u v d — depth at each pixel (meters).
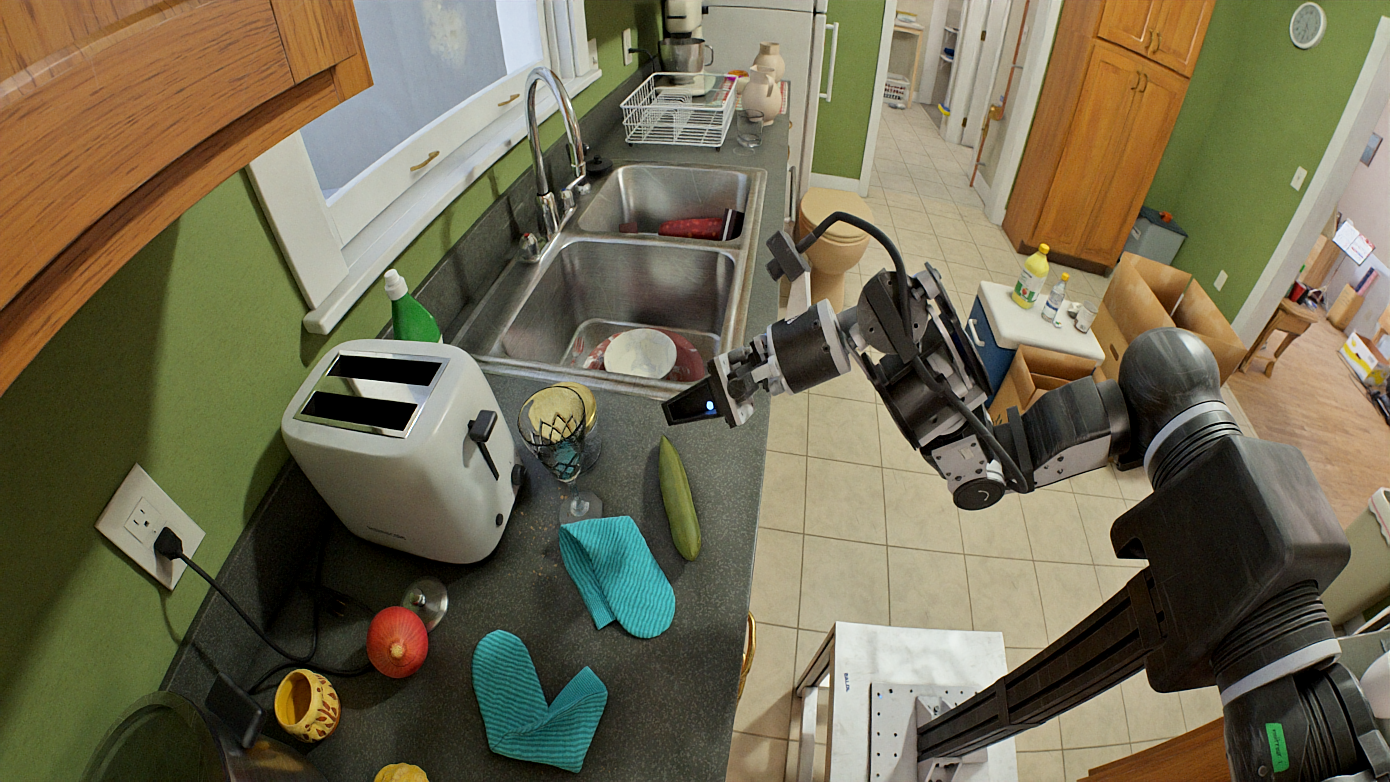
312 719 0.356
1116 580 1.325
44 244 0.084
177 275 0.328
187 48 0.127
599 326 1.117
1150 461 0.309
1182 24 1.458
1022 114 2.502
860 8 2.399
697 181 1.262
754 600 1.419
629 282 1.050
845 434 1.828
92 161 0.098
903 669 0.832
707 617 0.494
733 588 0.515
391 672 0.399
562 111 0.709
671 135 1.432
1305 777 0.103
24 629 0.161
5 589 0.148
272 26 0.170
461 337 0.803
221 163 0.175
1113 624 0.336
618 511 0.582
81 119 0.088
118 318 0.266
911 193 3.282
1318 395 1.851
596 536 0.538
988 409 1.834
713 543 0.552
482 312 0.848
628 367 1.002
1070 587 1.339
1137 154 2.014
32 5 0.054
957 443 0.385
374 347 0.500
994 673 0.800
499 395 0.712
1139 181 2.107
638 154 1.328
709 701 0.437
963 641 0.853
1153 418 0.306
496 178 0.937
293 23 0.182
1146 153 1.985
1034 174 2.516
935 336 0.359
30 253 0.078
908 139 4.125
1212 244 2.077
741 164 1.263
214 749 0.218
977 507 0.440
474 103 0.892
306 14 0.188
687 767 0.396
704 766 0.396
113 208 0.120
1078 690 0.370
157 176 0.140
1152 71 1.692
